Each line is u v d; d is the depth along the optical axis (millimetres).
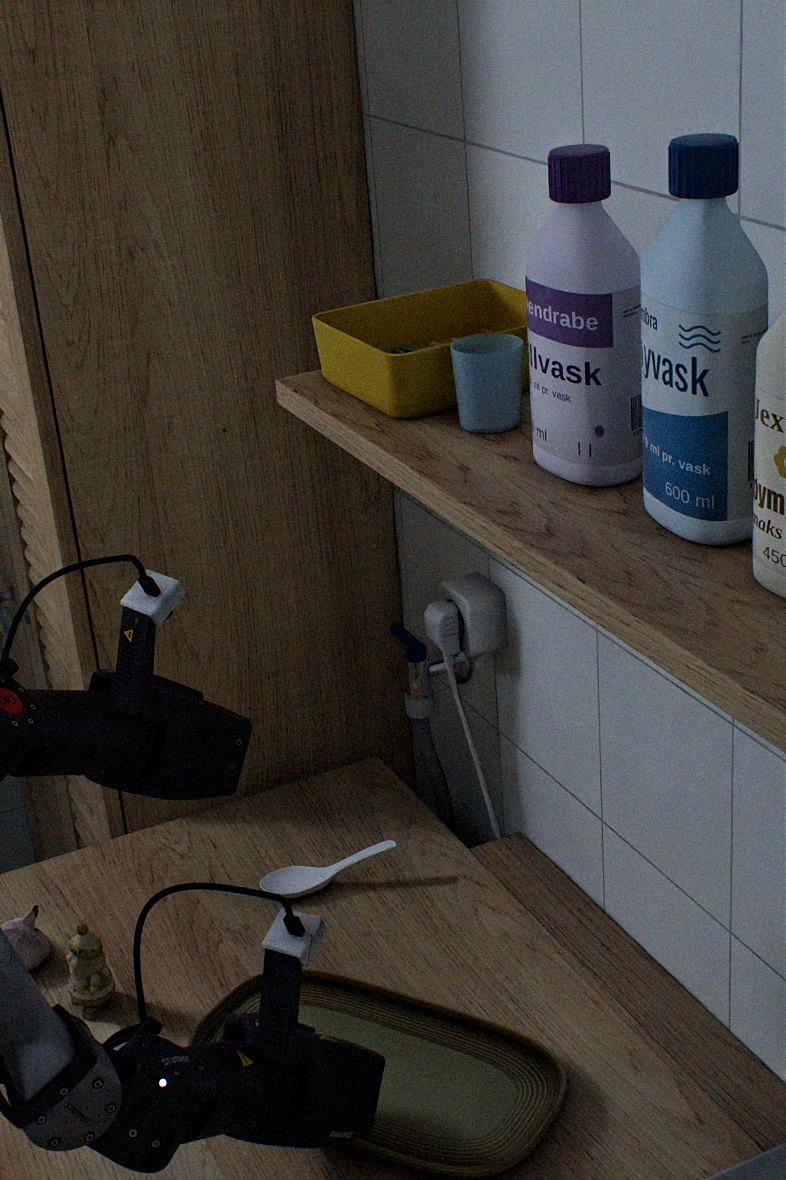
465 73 1437
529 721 1647
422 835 1735
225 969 1557
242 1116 1194
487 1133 1324
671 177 954
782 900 1303
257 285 1663
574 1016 1460
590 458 1098
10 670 1211
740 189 1128
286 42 1588
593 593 969
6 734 1164
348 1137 1275
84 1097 1065
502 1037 1423
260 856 1723
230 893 1667
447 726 1846
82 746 1241
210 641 1784
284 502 1763
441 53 1468
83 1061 1057
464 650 1643
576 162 1038
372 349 1250
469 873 1667
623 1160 1302
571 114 1298
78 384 1618
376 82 1602
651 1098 1361
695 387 969
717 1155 1299
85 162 1545
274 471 1745
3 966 1025
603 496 1095
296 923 1216
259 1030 1232
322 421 1303
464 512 1104
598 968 1517
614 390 1076
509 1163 1285
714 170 937
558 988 1496
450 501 1120
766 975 1354
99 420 1641
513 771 1712
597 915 1589
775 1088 1360
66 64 1507
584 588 977
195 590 1754
